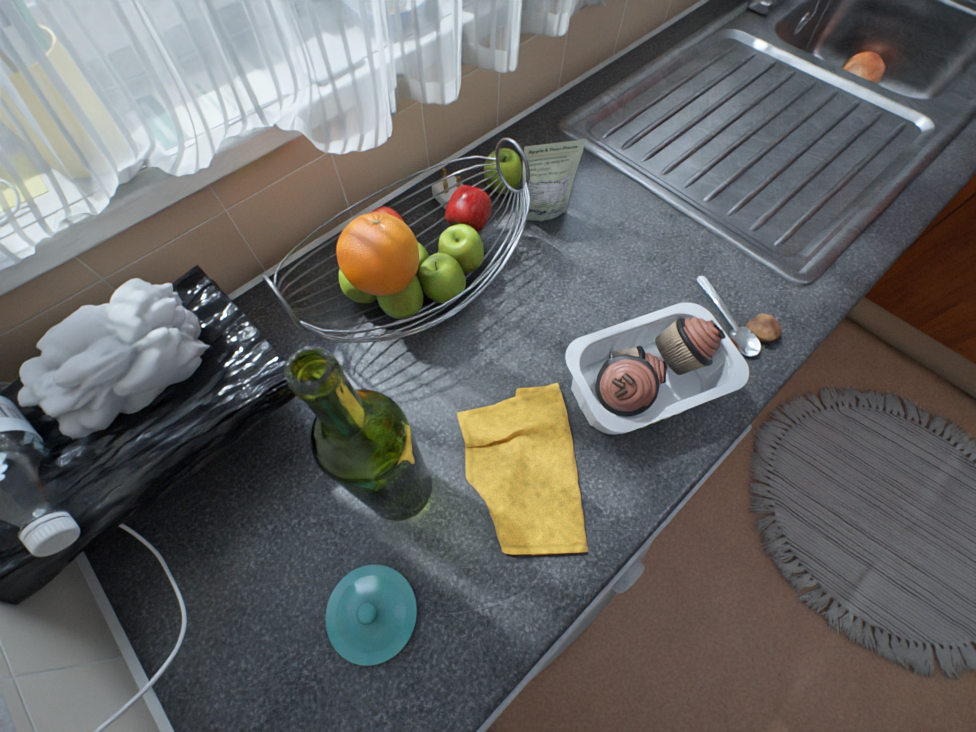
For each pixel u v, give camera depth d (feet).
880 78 3.414
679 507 1.904
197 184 1.564
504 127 2.558
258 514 1.652
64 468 1.344
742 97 2.699
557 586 1.540
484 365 1.909
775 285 2.074
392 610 1.466
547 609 1.510
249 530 1.628
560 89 2.686
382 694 1.411
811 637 4.050
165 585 1.551
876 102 2.651
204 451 1.398
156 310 1.364
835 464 4.707
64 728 1.124
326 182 2.010
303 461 1.737
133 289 1.365
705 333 1.637
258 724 1.381
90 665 1.318
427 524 1.633
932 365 5.146
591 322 1.996
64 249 1.423
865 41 3.467
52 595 1.380
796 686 3.895
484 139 2.514
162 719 1.383
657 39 2.924
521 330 1.981
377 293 1.690
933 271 4.414
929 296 4.569
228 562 1.581
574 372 1.664
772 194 2.355
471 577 1.555
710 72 2.808
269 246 2.033
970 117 2.526
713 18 3.018
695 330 1.650
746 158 2.473
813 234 2.235
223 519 1.645
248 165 1.716
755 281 2.085
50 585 1.401
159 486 1.355
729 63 2.845
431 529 1.625
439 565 1.573
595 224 2.243
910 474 4.657
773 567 4.301
